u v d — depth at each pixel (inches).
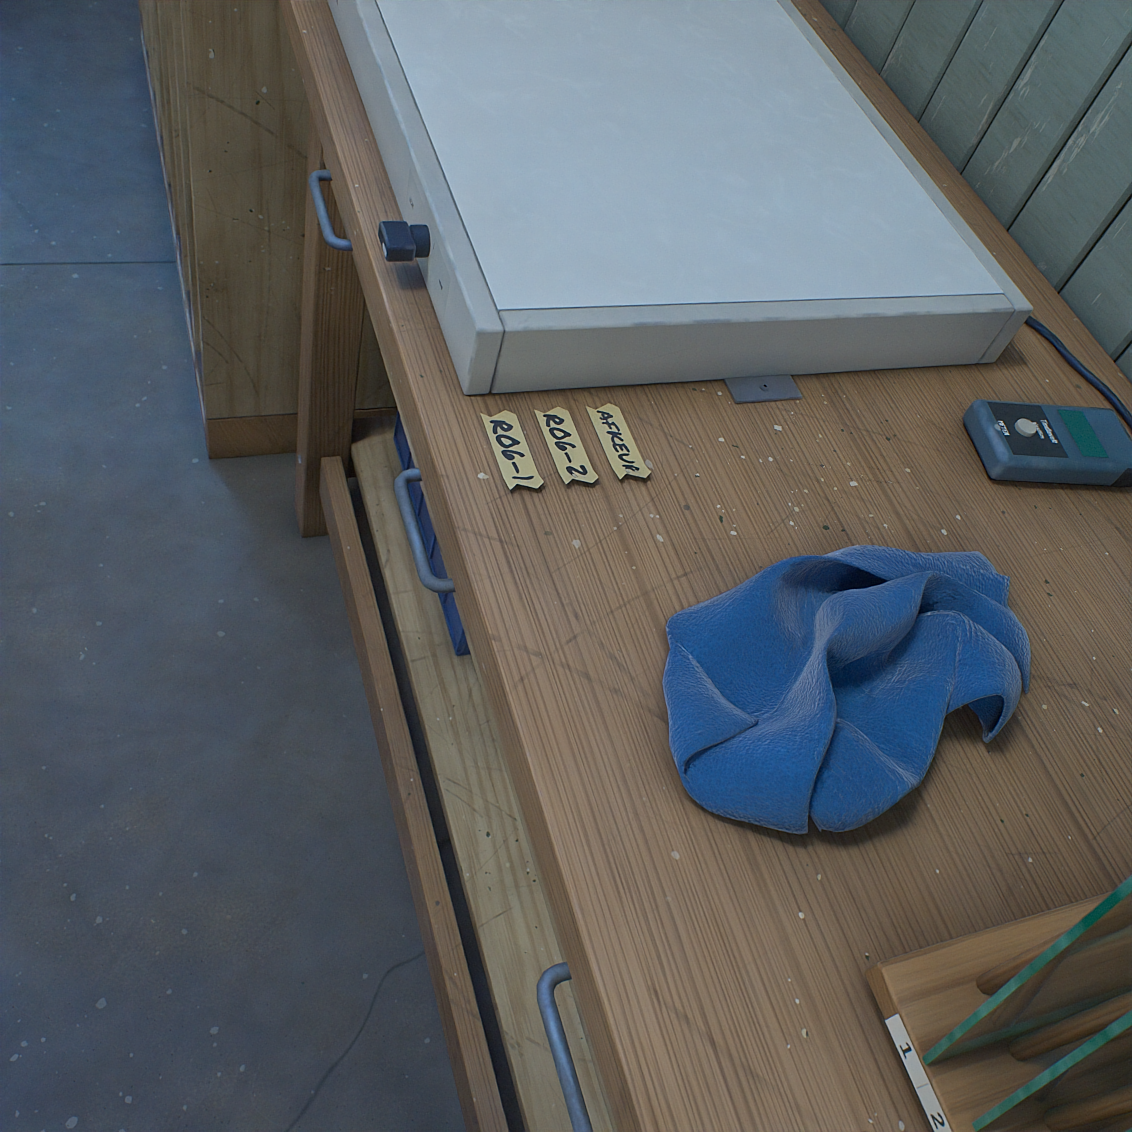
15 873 52.55
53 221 81.03
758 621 25.60
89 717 58.18
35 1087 47.38
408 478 32.90
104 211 82.99
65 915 51.91
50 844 53.74
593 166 33.12
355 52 36.74
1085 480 32.36
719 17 41.45
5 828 53.72
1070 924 22.18
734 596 26.02
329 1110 49.41
